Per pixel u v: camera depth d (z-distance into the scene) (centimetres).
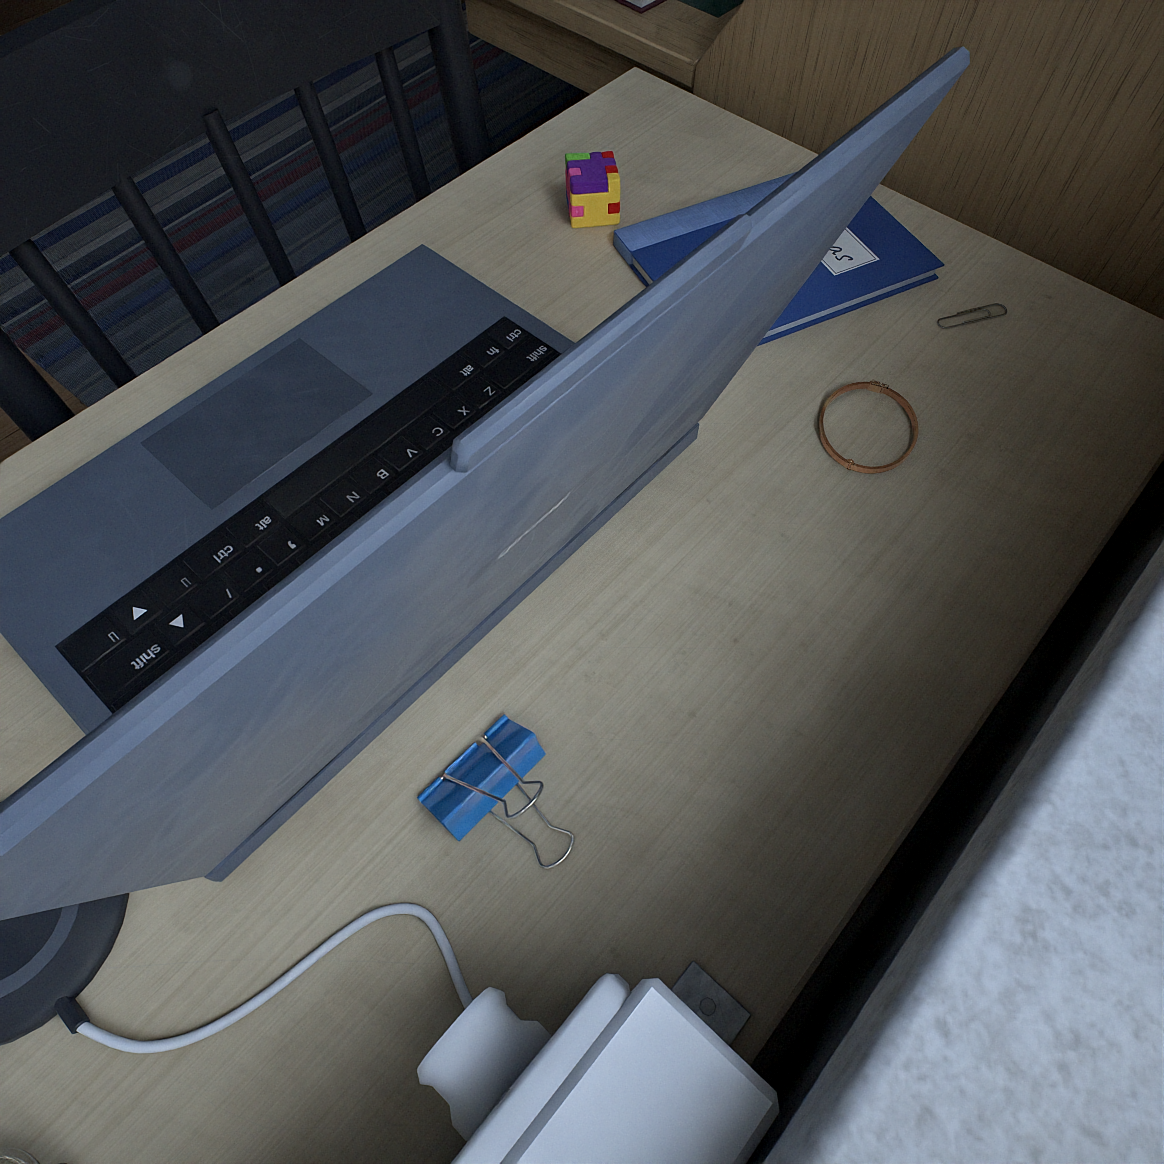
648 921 31.6
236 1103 28.5
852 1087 17.5
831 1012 34.7
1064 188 51.5
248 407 42.7
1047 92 48.7
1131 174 48.5
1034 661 50.8
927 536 40.7
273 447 41.3
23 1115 28.3
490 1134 19.8
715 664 37.1
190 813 19.5
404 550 16.0
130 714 12.5
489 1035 23.0
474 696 36.3
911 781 34.4
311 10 48.3
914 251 50.0
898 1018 18.2
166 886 32.2
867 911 42.8
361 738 33.7
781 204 19.0
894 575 39.5
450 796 32.8
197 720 14.0
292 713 19.7
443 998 30.2
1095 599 46.9
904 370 46.4
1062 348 47.4
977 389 45.7
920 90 21.4
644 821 33.5
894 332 48.0
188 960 30.8
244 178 50.8
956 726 35.6
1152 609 23.4
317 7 48.5
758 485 42.3
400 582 17.8
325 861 32.7
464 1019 23.1
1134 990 18.3
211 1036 29.6
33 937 30.4
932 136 54.9
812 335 47.8
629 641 37.7
